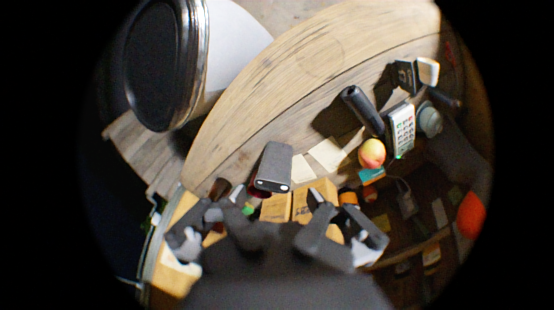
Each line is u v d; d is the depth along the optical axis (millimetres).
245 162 404
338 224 90
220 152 384
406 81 135
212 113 286
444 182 187
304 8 470
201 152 396
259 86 237
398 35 92
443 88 104
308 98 247
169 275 215
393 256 157
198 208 69
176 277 245
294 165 387
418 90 164
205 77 190
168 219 467
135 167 640
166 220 450
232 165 423
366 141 281
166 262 268
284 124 297
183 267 342
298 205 418
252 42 258
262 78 224
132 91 125
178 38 79
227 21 136
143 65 91
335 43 158
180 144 1329
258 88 240
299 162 376
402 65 119
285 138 324
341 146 322
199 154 405
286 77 220
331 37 150
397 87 181
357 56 165
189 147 1447
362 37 133
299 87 232
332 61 185
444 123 148
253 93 248
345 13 104
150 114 188
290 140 327
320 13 116
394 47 123
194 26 83
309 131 303
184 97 167
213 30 124
